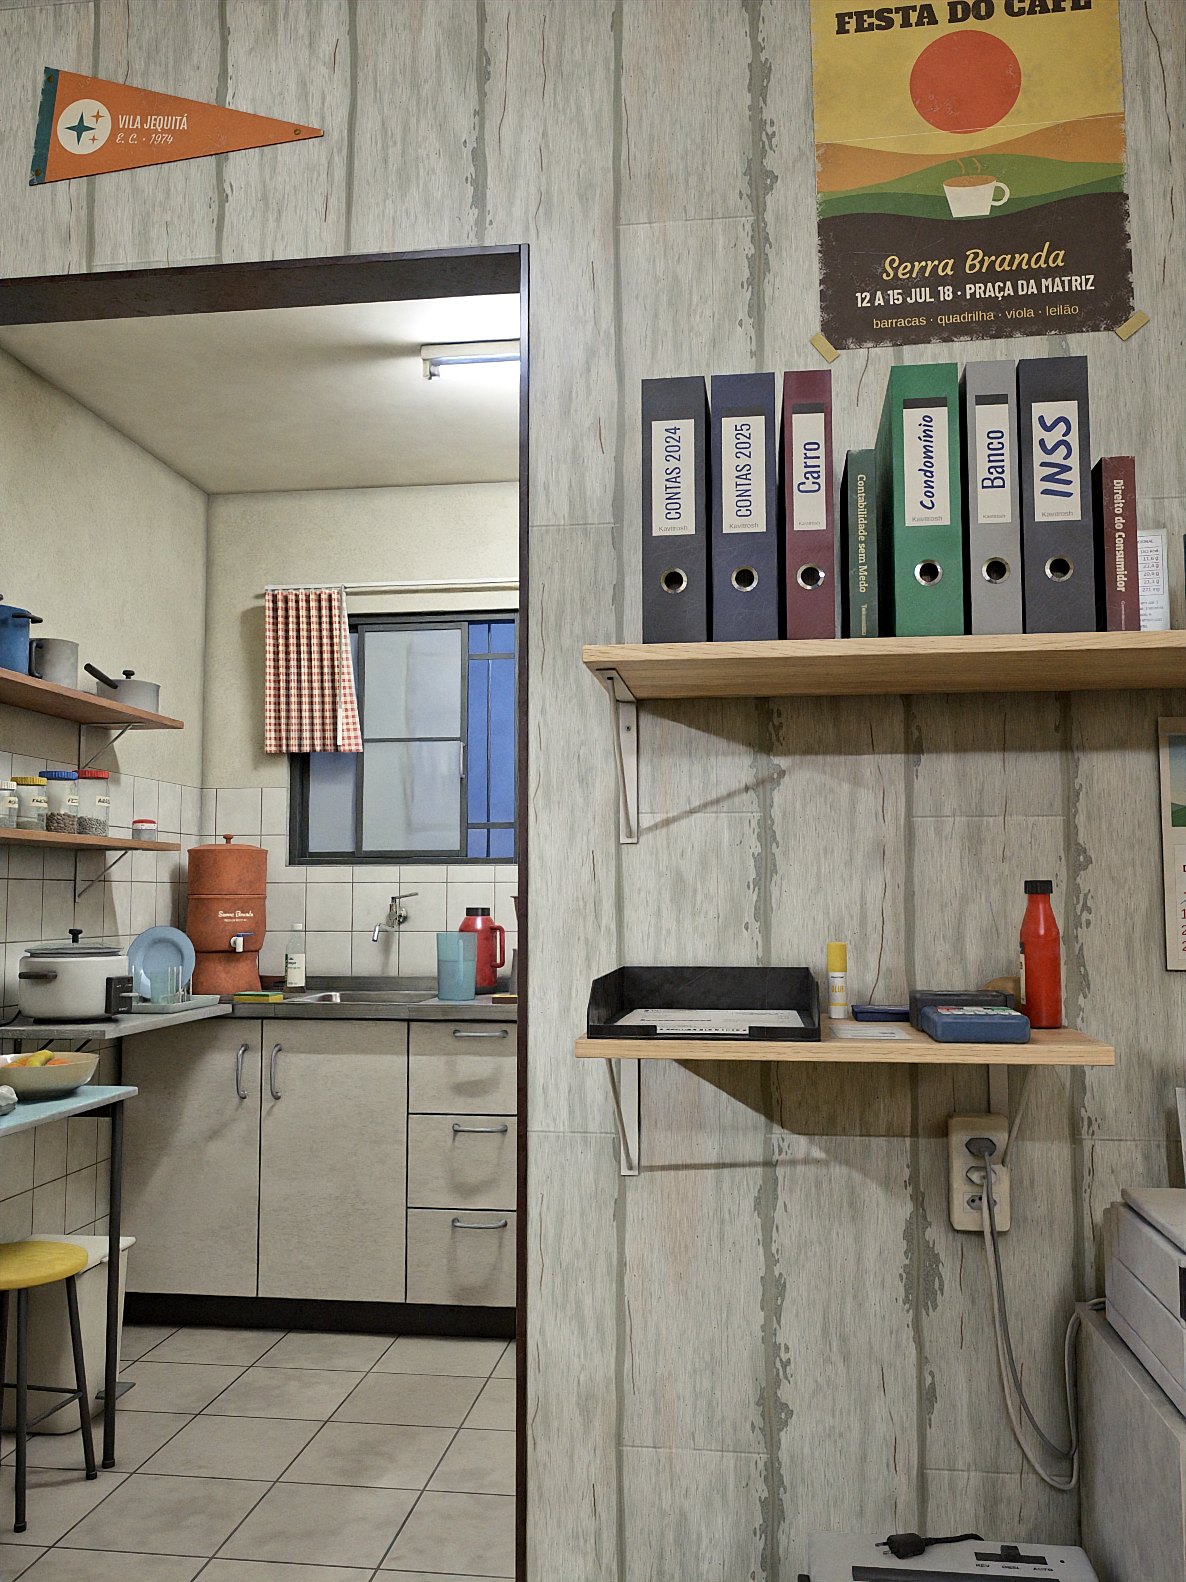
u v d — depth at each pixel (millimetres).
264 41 1962
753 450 1520
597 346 1858
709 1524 1715
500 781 5540
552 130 1891
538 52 1903
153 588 3813
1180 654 1475
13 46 2016
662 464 1533
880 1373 1701
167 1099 3524
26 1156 3131
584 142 1884
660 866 1789
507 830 5520
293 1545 2323
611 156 1877
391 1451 2716
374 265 1917
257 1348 3336
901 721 1762
